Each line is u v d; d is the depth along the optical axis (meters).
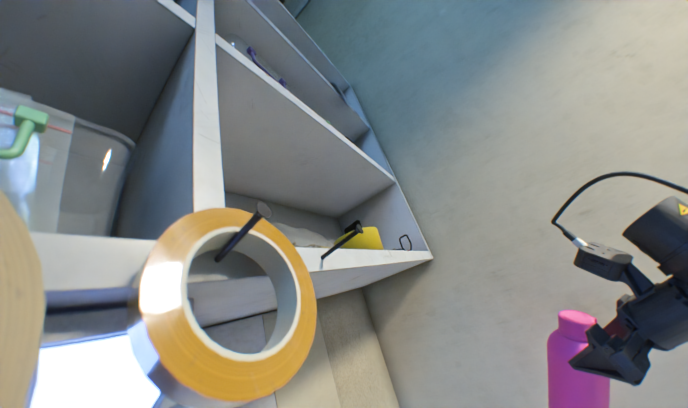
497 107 0.528
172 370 0.056
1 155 0.078
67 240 0.069
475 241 0.508
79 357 0.070
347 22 0.917
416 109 0.658
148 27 0.179
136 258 0.084
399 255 0.349
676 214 0.185
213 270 0.107
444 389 0.488
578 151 0.422
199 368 0.061
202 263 0.104
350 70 0.854
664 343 0.191
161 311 0.062
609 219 0.378
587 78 0.429
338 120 0.644
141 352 0.059
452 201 0.554
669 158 0.338
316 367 0.388
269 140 0.342
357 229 0.164
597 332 0.224
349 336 0.517
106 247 0.078
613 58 0.406
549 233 0.430
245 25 0.372
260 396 0.068
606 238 0.377
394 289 0.602
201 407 0.065
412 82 0.682
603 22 0.422
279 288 0.117
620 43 0.401
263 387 0.070
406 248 0.583
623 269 0.226
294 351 0.087
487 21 0.574
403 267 0.477
